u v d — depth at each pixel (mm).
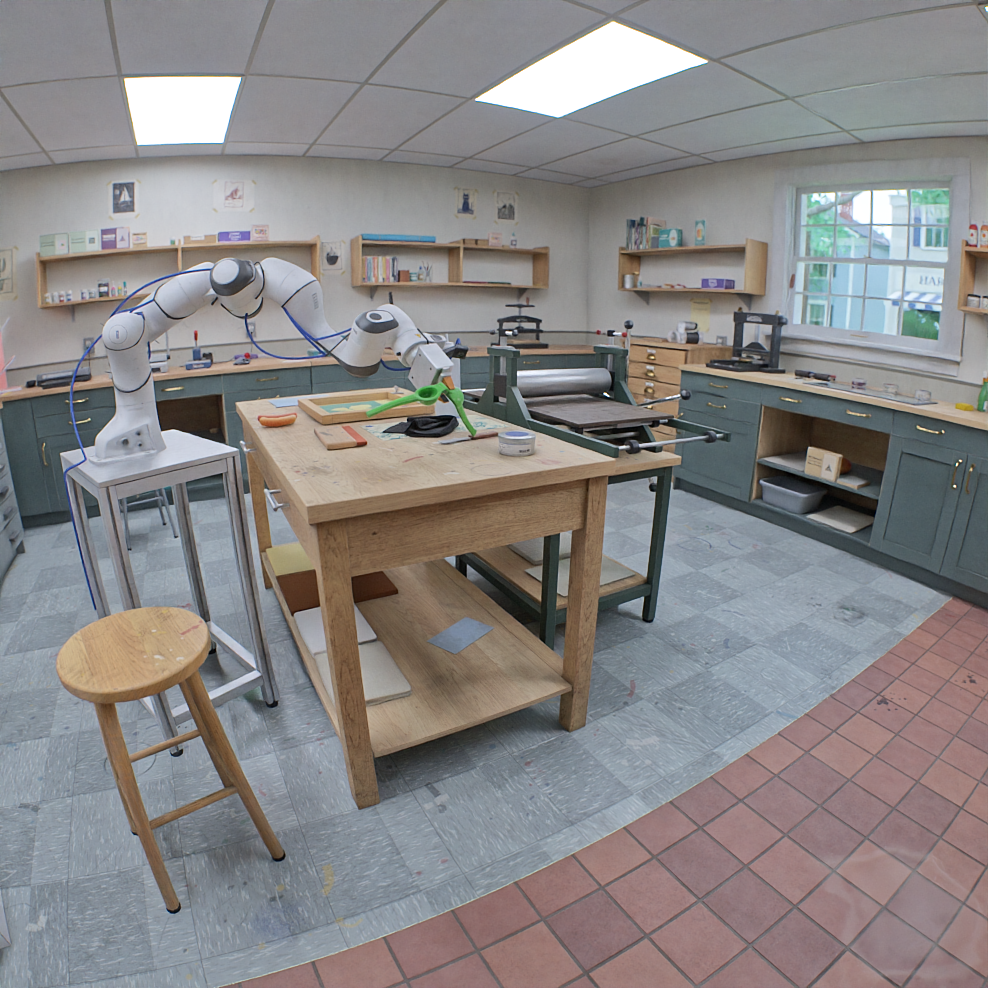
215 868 1108
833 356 3359
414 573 2280
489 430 1702
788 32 1701
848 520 3030
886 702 1680
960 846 1069
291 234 3951
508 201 4732
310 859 1174
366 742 1289
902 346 2971
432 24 1901
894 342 3012
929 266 2704
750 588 2539
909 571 2588
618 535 3167
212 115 2673
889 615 2240
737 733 1612
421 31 1961
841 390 2781
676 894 1092
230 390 3486
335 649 1181
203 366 3438
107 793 1266
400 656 1723
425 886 1127
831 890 1040
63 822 1136
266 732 1595
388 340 1421
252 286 1359
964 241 2282
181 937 915
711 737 1604
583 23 1876
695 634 2175
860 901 994
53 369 3351
